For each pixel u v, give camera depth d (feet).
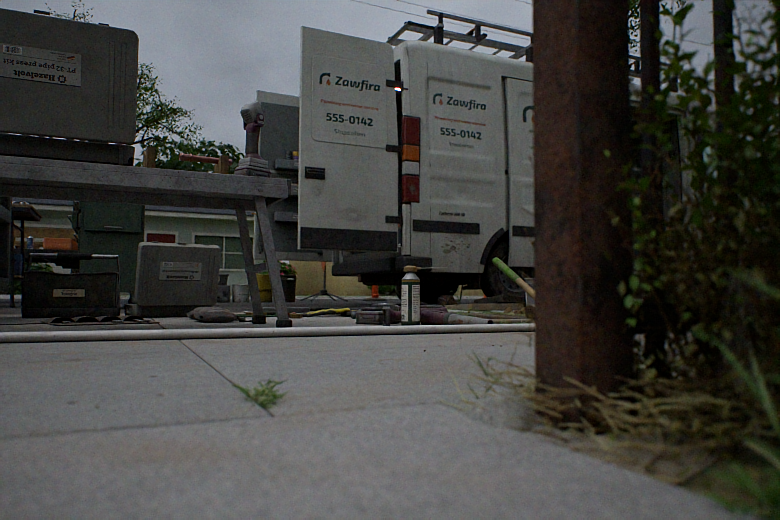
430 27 19.114
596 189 1.798
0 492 1.213
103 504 1.148
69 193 6.766
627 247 1.776
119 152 5.989
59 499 1.174
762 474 1.520
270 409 2.115
